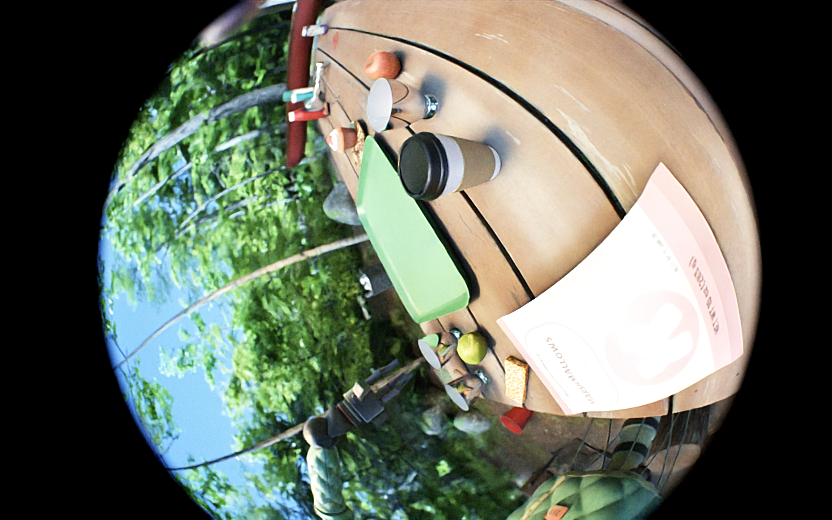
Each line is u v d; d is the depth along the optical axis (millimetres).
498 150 190
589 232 147
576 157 129
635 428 222
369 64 206
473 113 188
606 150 102
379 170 435
